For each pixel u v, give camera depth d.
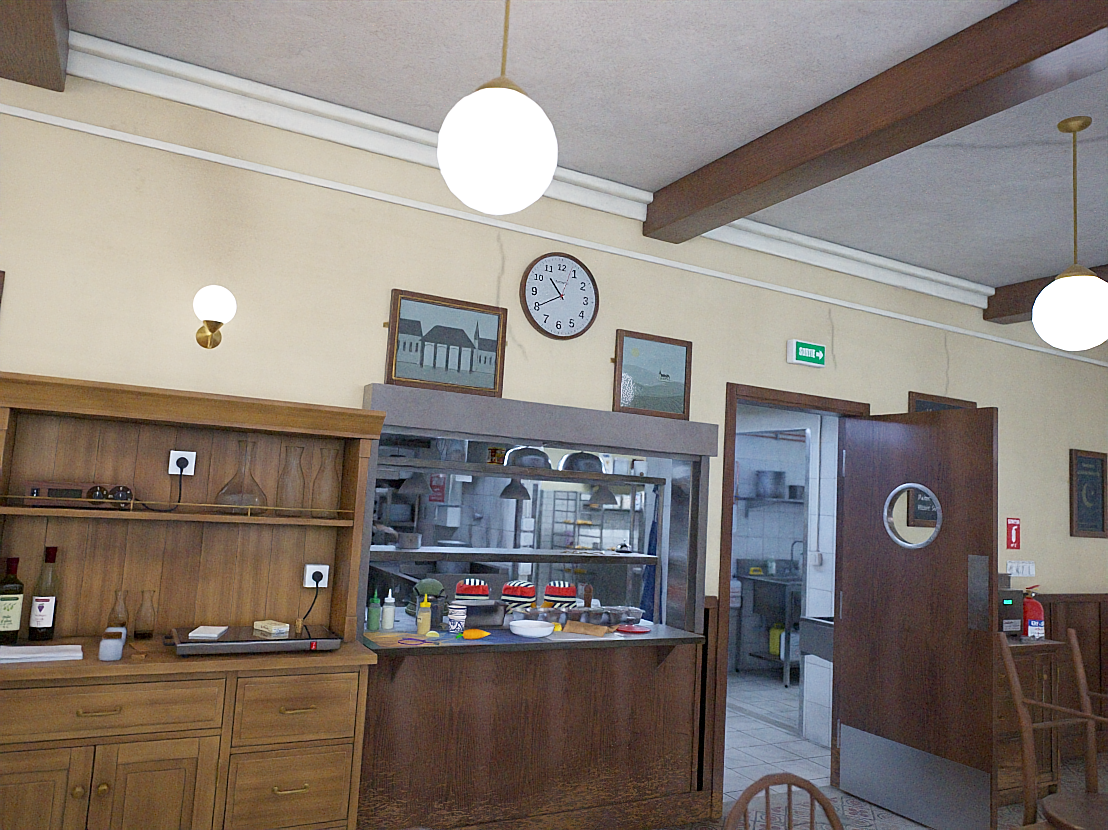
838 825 1.913
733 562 7.572
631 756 3.704
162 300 2.893
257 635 2.624
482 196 1.769
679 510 4.012
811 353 4.322
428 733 3.258
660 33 2.561
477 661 3.377
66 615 2.663
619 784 3.665
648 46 2.637
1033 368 5.373
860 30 2.482
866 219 4.059
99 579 2.714
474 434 3.355
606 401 3.760
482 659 3.388
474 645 3.195
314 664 2.572
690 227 3.748
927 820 3.921
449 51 2.738
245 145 3.062
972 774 3.752
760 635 7.672
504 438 3.420
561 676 3.559
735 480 7.645
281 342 3.080
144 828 2.345
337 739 2.618
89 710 2.294
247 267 3.038
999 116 2.956
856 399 4.553
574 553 3.882
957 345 5.009
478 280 3.488
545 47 2.679
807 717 5.392
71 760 2.268
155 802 2.363
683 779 3.833
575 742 3.572
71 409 2.487
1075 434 5.557
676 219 3.670
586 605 4.110
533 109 1.747
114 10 2.612
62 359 2.735
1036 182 3.504
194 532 2.861
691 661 3.898
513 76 2.876
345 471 3.079
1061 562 5.386
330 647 2.648
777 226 4.233
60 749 2.258
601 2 2.419
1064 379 5.536
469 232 3.482
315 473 3.073
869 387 4.610
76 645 2.479
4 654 2.274
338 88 3.038
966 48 2.422
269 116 3.077
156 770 2.373
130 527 2.767
